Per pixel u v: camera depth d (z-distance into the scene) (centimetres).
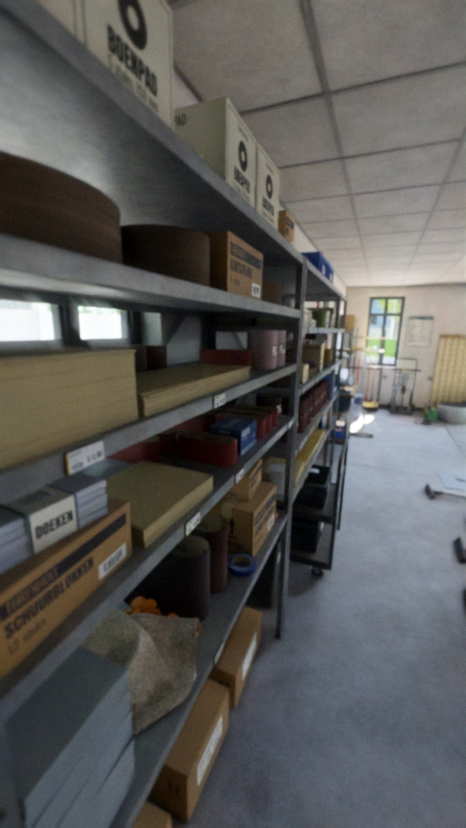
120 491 80.4
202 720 137.7
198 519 81.5
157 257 70.4
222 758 144.8
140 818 110.0
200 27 115.6
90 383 49.0
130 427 55.5
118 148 63.1
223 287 89.8
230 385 96.8
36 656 44.9
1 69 44.1
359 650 194.9
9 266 35.1
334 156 199.6
